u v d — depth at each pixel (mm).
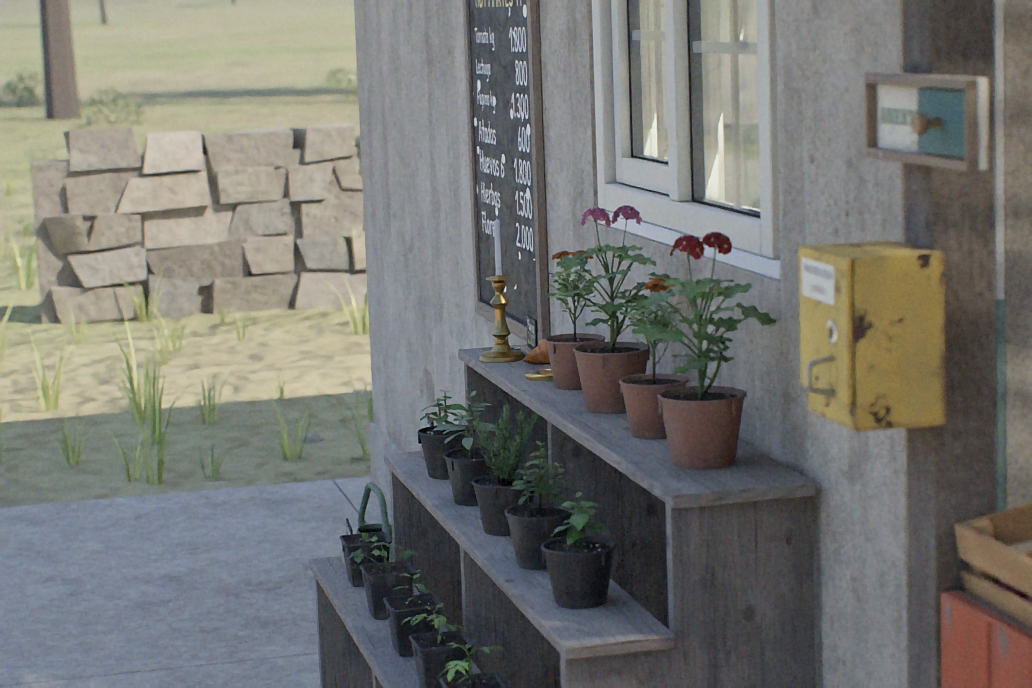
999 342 2795
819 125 2991
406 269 6088
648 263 3671
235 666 5060
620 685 3052
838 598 3046
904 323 2474
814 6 2978
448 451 3909
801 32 3032
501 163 4812
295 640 5251
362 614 3924
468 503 3859
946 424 2541
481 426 3851
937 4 2468
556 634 3056
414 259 5961
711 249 3480
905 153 2495
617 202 3984
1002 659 2416
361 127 6654
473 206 5090
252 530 6389
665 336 3097
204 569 5960
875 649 2927
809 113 3024
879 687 2923
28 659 5180
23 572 6004
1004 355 2799
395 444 6458
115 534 6406
